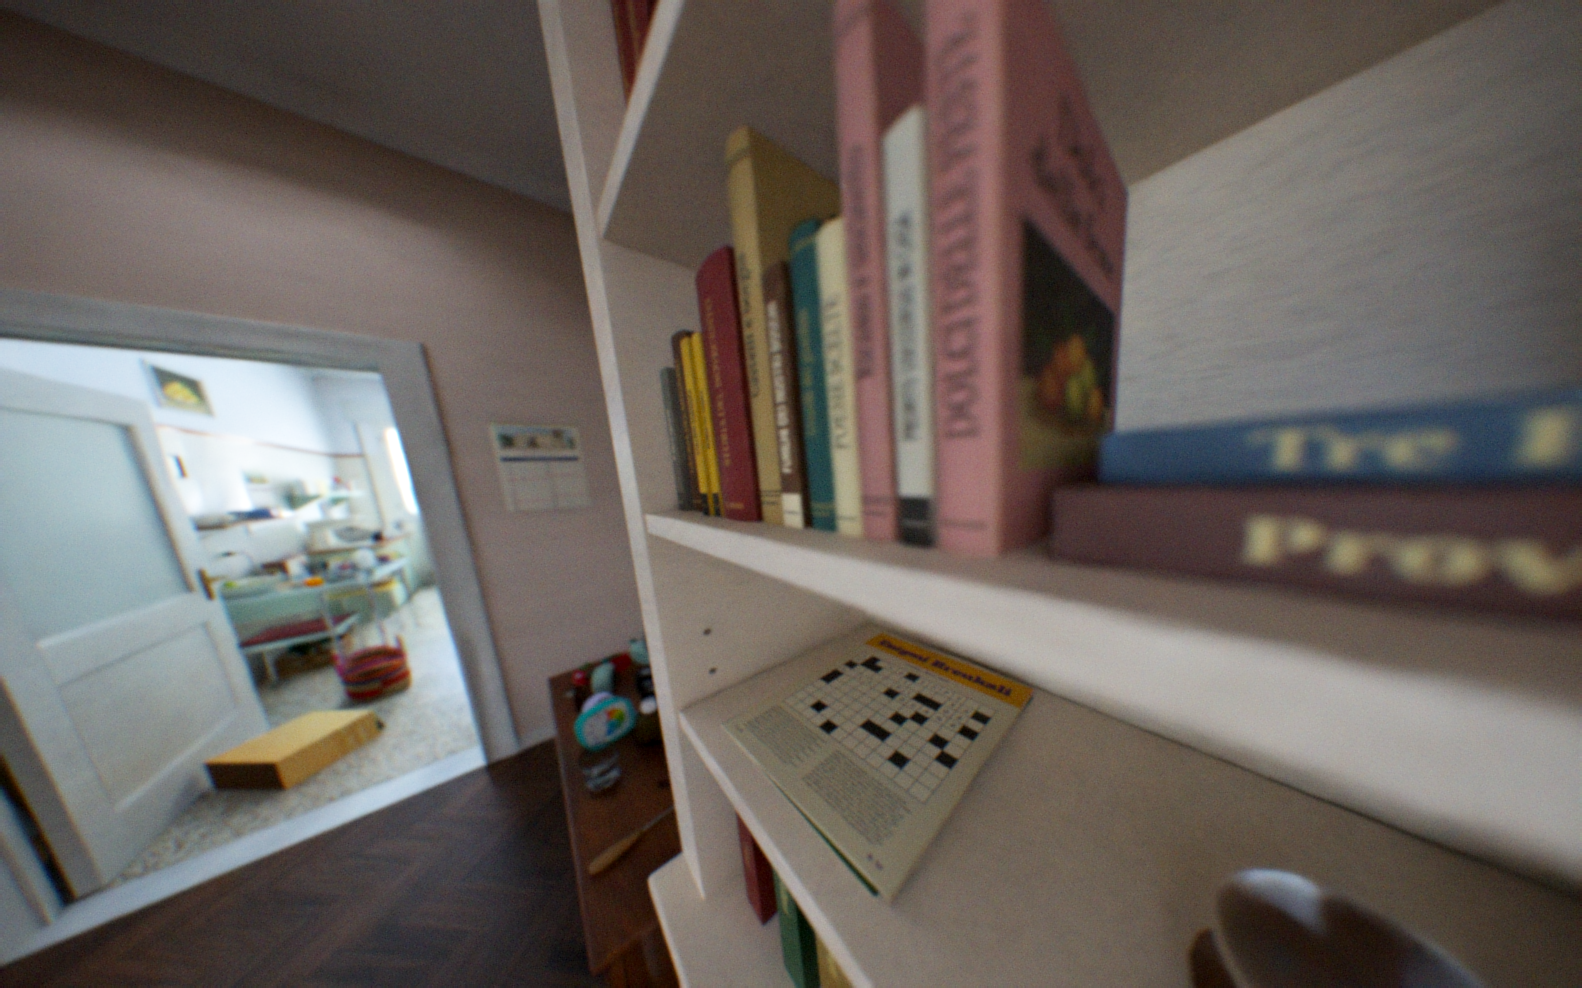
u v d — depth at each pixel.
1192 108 0.213
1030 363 0.125
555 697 1.223
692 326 0.358
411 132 1.165
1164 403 0.277
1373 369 0.209
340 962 0.838
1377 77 0.194
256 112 1.000
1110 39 0.176
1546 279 0.172
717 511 0.281
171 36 0.899
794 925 0.319
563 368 1.493
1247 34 0.176
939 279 0.116
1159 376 0.277
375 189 1.144
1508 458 0.067
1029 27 0.106
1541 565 0.059
